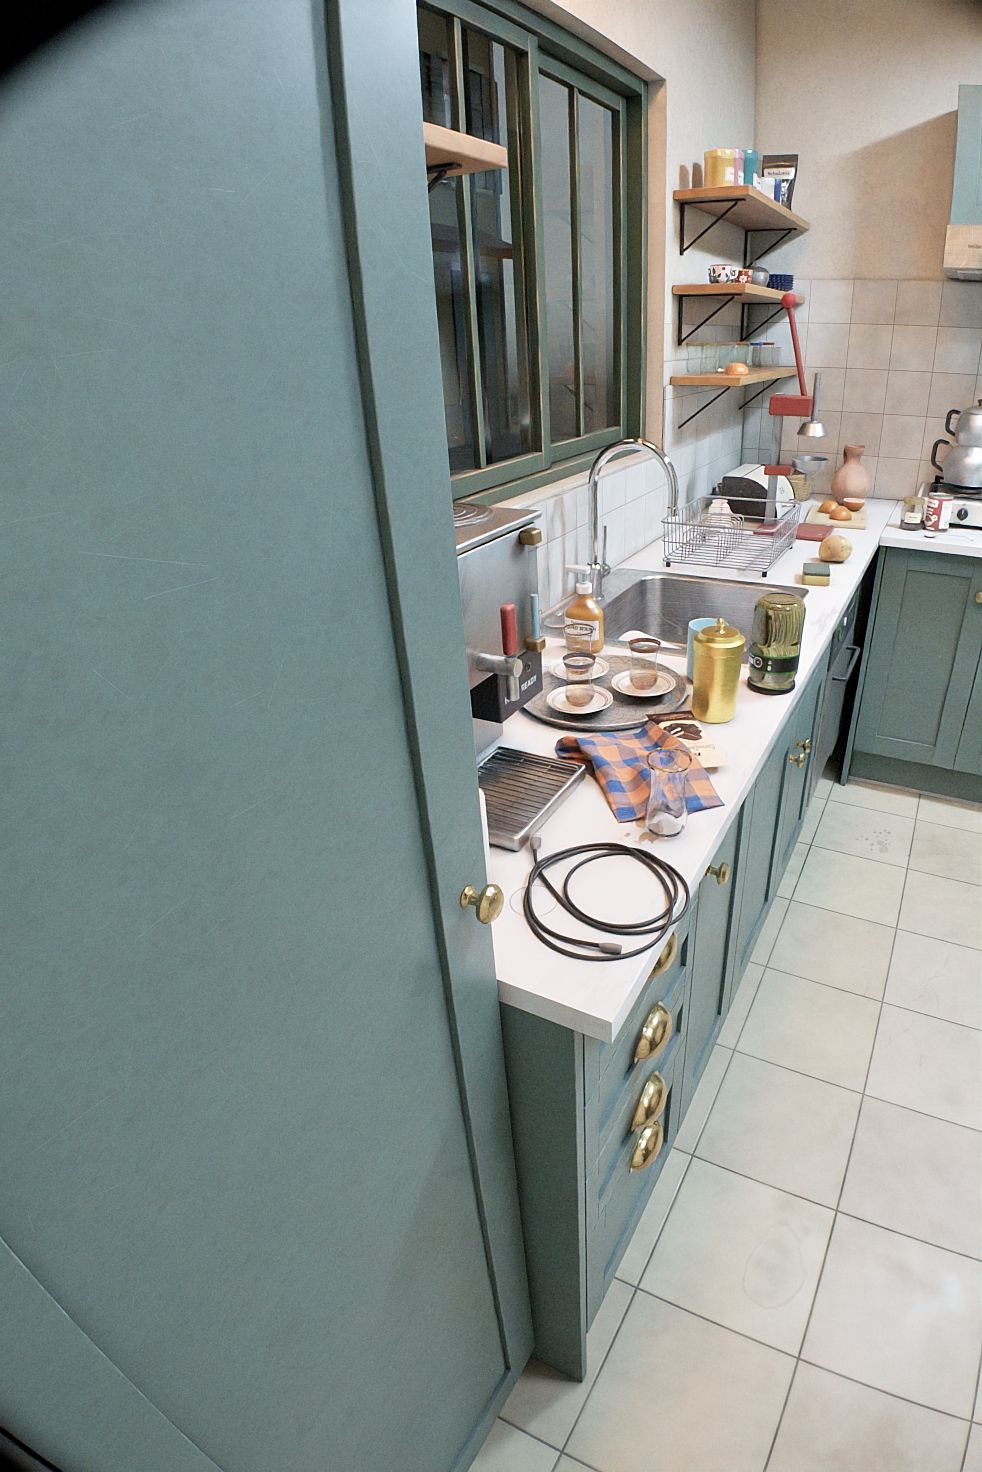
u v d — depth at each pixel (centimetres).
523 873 90.4
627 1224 121.3
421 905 60.6
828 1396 112.8
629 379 211.7
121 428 30.9
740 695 131.7
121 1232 38.9
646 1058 98.3
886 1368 115.7
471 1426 98.9
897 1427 107.3
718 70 202.5
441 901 61.7
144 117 27.6
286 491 40.0
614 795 102.9
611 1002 72.7
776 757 153.7
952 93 208.7
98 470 30.4
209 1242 45.4
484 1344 96.1
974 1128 154.7
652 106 178.9
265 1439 54.3
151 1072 39.3
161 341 31.5
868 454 273.2
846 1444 106.0
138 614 33.7
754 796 139.4
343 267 39.7
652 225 193.3
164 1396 43.4
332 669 46.1
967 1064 169.2
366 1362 67.3
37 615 29.5
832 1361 117.6
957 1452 102.3
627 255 196.3
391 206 40.6
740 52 215.3
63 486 29.2
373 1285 65.7
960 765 252.4
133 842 35.9
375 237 40.2
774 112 235.1
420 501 49.0
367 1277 64.5
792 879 230.9
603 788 104.9
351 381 42.3
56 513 29.2
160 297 30.9
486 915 63.0
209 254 32.4
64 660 31.0
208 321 33.3
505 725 124.6
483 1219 85.2
